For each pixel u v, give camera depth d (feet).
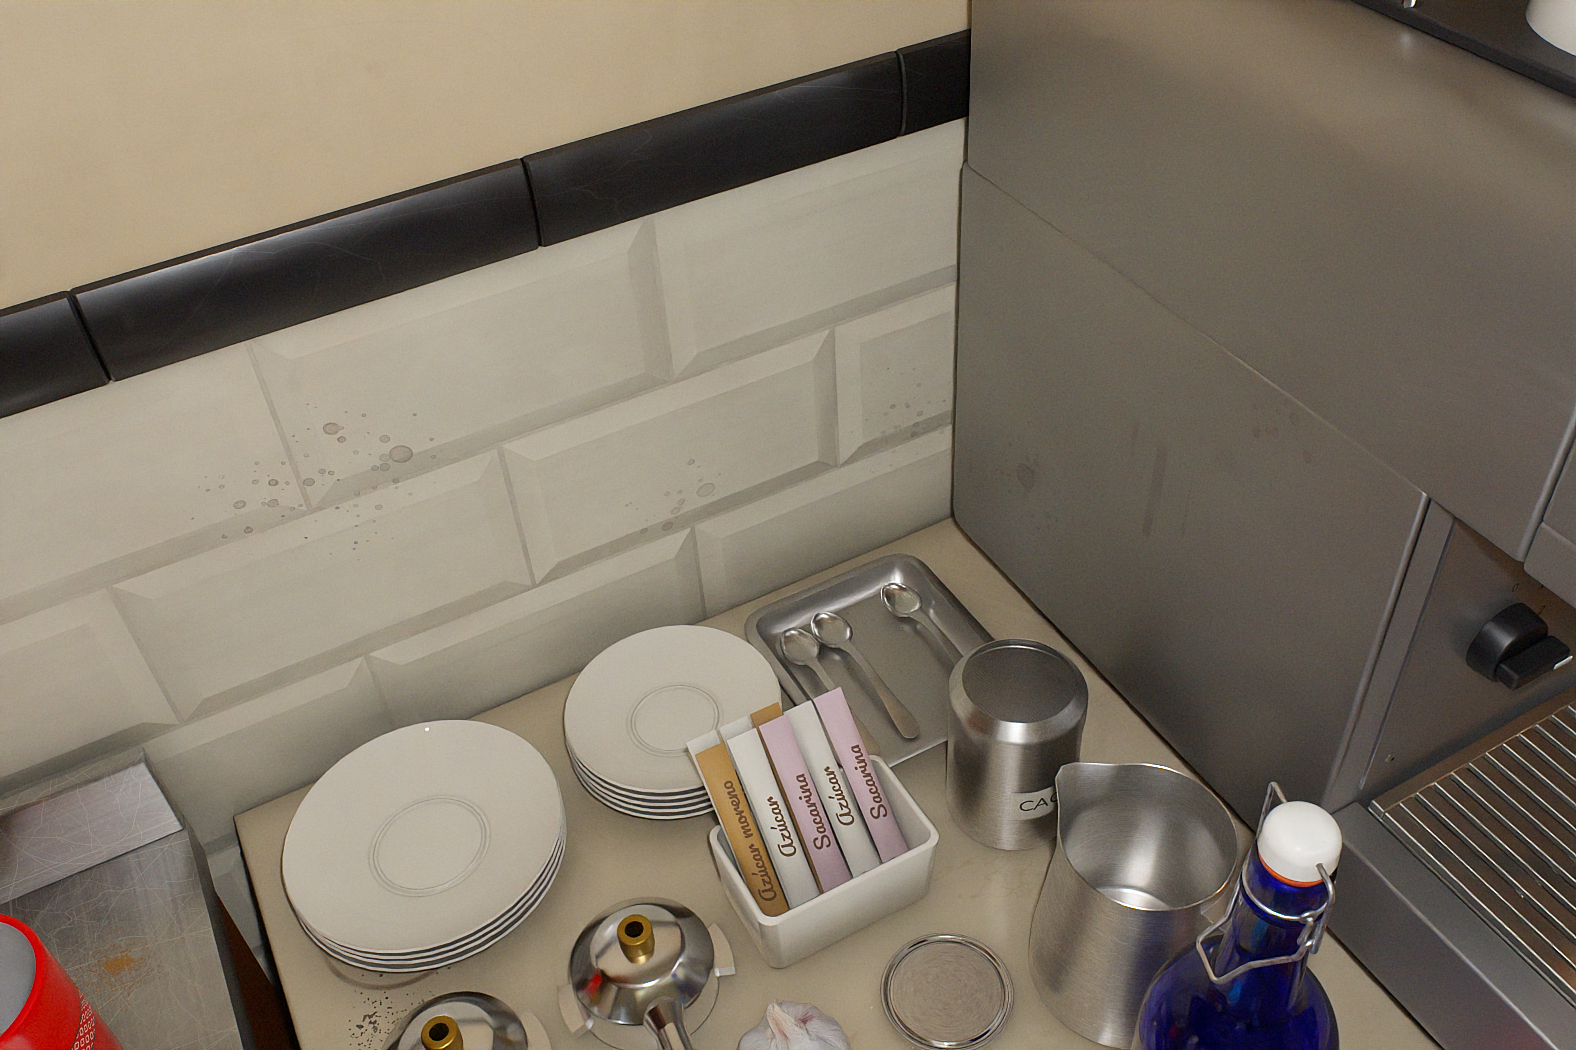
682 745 2.494
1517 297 1.379
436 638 2.567
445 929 2.215
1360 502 1.690
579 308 2.289
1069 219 2.024
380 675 2.559
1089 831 2.183
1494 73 1.462
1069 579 2.412
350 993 2.266
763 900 2.237
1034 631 2.777
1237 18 1.644
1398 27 1.559
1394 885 1.910
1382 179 1.482
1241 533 1.927
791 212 2.386
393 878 2.340
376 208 2.009
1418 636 1.783
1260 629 1.967
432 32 1.913
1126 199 1.887
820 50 2.225
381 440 2.253
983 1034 2.132
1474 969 1.812
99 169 1.807
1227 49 1.641
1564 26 1.443
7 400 1.902
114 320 1.907
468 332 2.215
